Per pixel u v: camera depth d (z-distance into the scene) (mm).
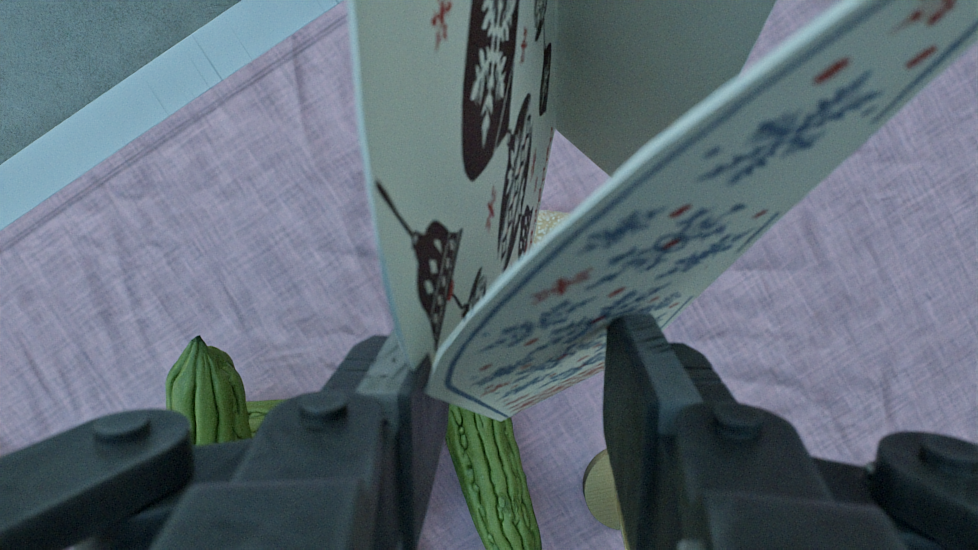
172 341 370
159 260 365
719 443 64
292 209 363
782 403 379
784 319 373
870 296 372
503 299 57
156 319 369
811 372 377
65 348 370
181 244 364
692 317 372
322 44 353
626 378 90
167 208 362
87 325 369
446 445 379
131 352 371
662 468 73
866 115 52
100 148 361
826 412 380
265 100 356
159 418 67
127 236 363
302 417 67
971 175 365
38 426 375
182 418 67
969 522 54
